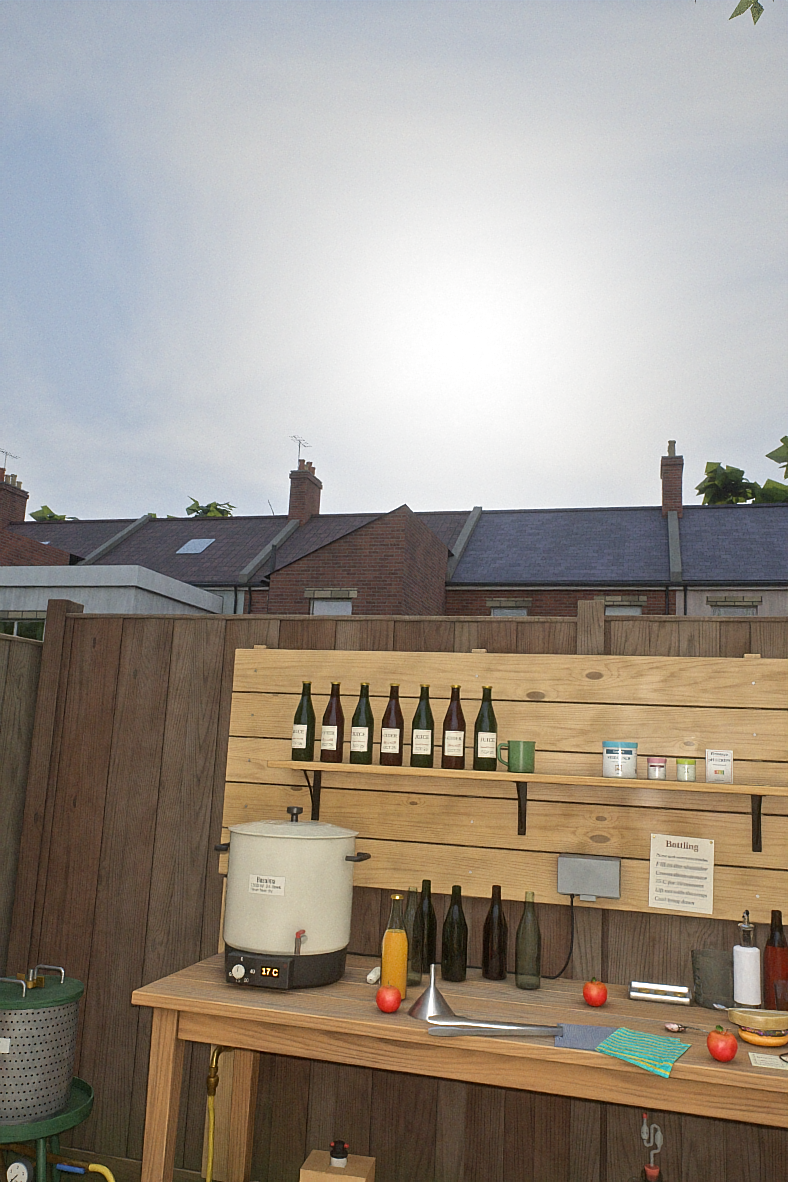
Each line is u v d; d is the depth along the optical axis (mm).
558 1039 2005
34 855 3174
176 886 3023
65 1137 2972
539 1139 2599
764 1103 1879
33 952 3118
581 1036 2036
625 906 2599
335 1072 2787
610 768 2543
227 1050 2822
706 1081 1868
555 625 2842
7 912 3171
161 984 2303
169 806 3086
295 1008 2149
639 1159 2523
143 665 3199
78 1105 2529
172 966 2978
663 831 2607
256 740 2984
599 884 2531
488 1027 2073
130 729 3176
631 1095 1946
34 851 3177
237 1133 2638
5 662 3161
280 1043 2163
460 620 2922
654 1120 2536
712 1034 1924
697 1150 2490
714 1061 1912
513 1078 2014
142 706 3172
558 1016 2189
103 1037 3004
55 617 3321
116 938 3047
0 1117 2370
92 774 3177
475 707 2812
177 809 3076
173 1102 2222
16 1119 2377
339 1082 2773
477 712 2808
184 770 3088
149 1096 2215
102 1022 3014
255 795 2952
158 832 3080
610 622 2805
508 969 2707
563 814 2688
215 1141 2790
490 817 2742
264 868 2349
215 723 3088
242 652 3052
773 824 2535
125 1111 2934
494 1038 1995
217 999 2193
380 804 2838
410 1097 2711
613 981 2620
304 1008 2153
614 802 2656
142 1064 2953
